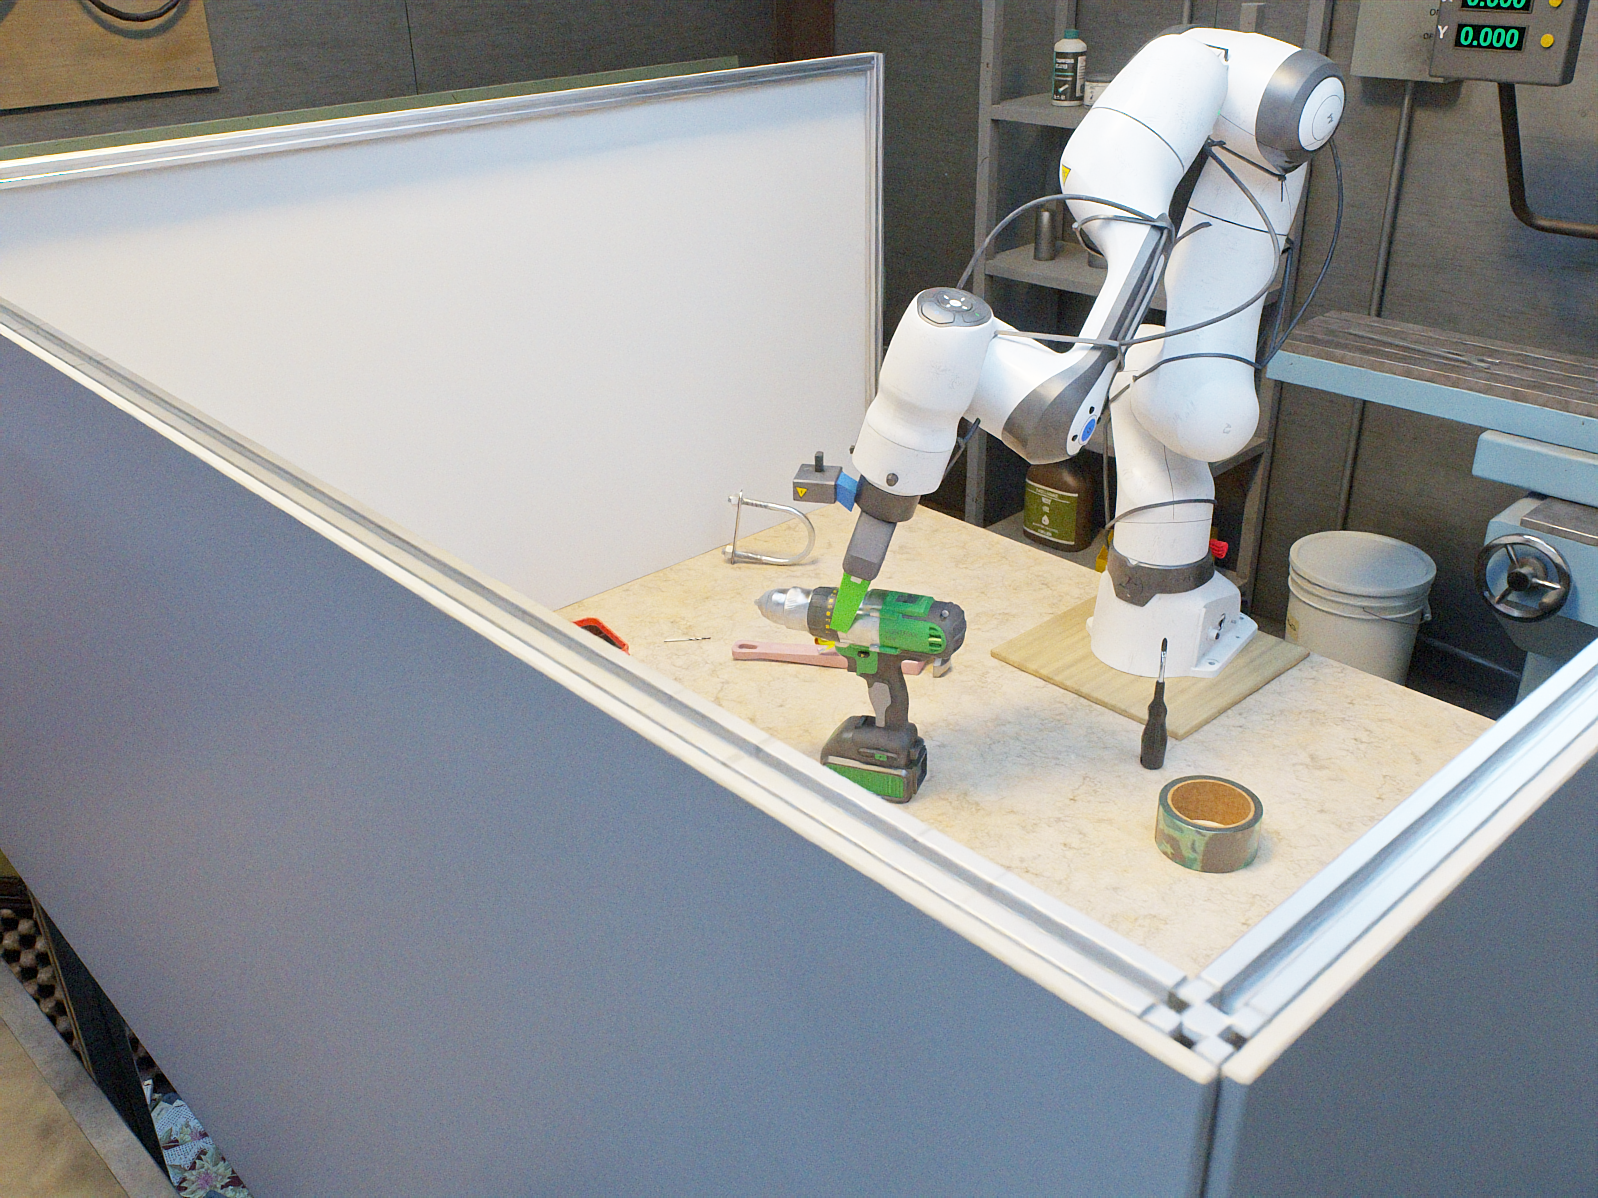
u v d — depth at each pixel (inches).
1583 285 115.54
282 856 28.74
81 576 33.50
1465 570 130.42
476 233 65.37
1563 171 113.83
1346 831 57.17
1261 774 60.85
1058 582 77.56
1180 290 60.86
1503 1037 17.16
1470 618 131.59
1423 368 90.69
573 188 68.11
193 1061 42.37
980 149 136.73
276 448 62.08
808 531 78.76
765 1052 16.75
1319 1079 12.83
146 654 31.45
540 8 145.74
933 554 81.01
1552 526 83.32
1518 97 114.37
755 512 83.43
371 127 59.80
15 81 114.01
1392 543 128.83
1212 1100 11.83
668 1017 18.32
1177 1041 12.19
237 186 57.44
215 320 58.54
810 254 79.92
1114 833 57.30
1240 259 59.55
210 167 56.50
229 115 127.30
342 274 61.62
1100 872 55.09
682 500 79.22
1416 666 137.02
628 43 154.48
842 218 80.71
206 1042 40.10
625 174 69.87
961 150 155.04
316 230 60.22
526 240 67.27
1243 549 143.80
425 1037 25.77
